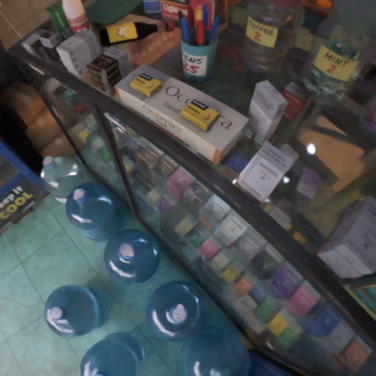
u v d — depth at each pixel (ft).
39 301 4.713
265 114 0.928
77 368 3.768
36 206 5.846
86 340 3.975
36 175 5.002
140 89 1.342
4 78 5.311
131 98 1.423
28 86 4.649
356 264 0.508
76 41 1.697
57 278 4.799
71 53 1.692
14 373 4.135
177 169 2.071
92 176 5.578
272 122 0.906
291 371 1.815
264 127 0.975
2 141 4.036
